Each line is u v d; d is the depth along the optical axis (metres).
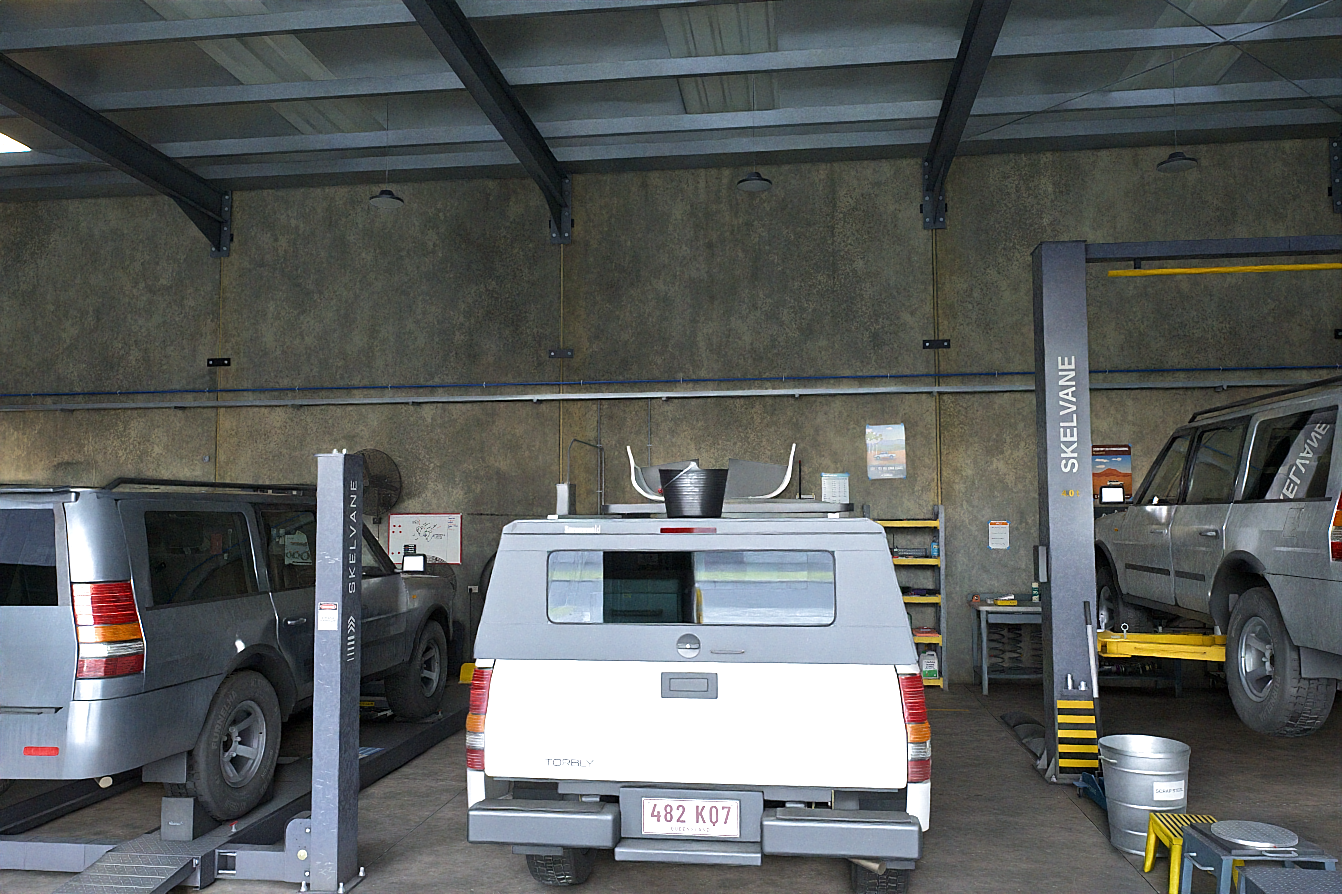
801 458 11.533
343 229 12.424
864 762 3.829
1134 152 11.277
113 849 5.146
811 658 3.864
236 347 12.506
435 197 12.297
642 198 11.965
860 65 9.297
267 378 12.427
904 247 11.535
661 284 11.870
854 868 4.709
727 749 3.888
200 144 11.503
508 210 12.168
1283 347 10.946
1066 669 7.099
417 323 12.224
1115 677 10.322
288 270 12.482
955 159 11.525
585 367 11.923
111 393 12.652
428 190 12.315
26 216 12.992
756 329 11.693
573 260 12.025
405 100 10.473
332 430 12.276
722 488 4.713
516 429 11.983
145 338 12.670
